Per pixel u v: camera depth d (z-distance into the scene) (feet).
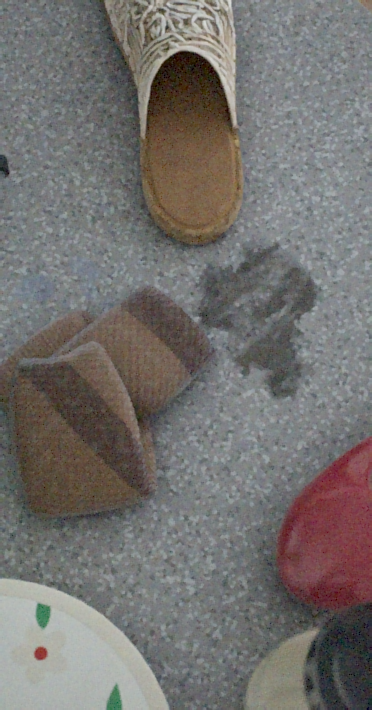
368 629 1.101
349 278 2.294
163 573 2.071
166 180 2.343
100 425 2.052
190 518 2.110
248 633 2.022
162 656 2.012
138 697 1.780
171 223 2.310
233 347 2.244
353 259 2.311
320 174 2.394
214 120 2.394
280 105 2.468
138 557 2.085
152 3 2.381
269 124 2.449
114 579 2.071
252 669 1.997
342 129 2.436
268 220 2.355
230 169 2.347
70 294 2.306
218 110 2.402
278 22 2.557
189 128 2.389
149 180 2.353
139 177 2.410
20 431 2.083
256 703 1.390
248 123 2.453
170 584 2.063
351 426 2.168
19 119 2.482
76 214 2.380
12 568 2.087
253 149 2.426
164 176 2.347
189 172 2.349
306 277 2.299
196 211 2.311
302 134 2.436
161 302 2.180
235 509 2.113
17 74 2.530
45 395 2.078
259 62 2.515
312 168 2.401
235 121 2.392
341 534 1.929
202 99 2.414
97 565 2.082
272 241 2.335
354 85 2.480
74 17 2.587
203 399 2.203
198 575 2.067
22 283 2.321
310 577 1.928
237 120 2.457
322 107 2.461
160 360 2.131
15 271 2.333
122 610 2.048
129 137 2.451
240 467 2.145
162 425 2.185
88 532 2.108
